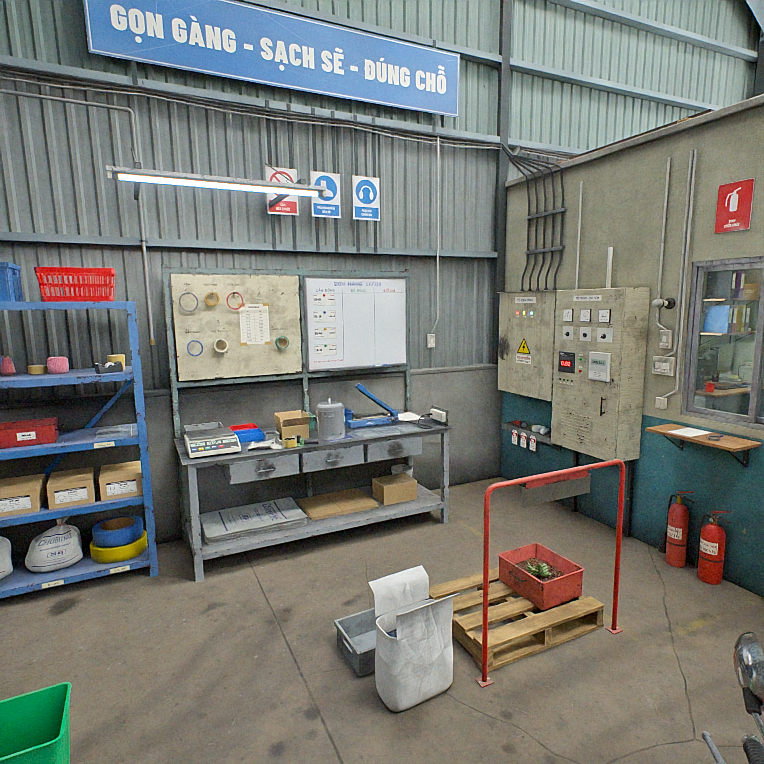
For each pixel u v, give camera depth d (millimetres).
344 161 4256
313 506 4039
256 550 3781
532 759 2042
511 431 4799
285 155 4045
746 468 3144
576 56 5128
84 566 3354
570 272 4248
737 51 5983
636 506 3861
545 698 2348
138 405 3268
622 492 2694
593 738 2137
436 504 4126
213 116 3782
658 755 2059
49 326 3504
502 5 4588
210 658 2641
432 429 4000
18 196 3354
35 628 2921
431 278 4743
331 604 3090
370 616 2811
